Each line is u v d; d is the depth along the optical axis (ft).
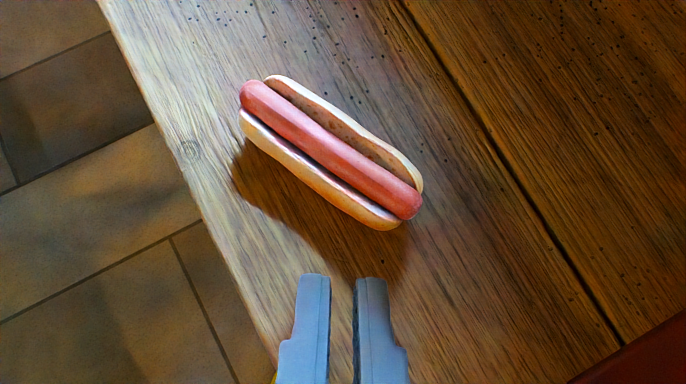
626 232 0.992
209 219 0.985
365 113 1.044
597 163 1.026
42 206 3.906
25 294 3.743
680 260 0.981
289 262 0.967
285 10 1.100
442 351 0.932
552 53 1.085
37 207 3.904
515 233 0.988
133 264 3.809
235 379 3.627
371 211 0.872
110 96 4.137
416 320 0.945
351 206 0.890
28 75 4.170
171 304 3.743
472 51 1.083
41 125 4.067
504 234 0.987
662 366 0.895
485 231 0.988
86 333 3.683
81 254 3.821
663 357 0.898
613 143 1.037
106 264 3.806
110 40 4.260
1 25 4.279
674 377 0.890
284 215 0.989
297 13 1.098
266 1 1.104
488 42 1.089
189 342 3.680
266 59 1.070
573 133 1.041
